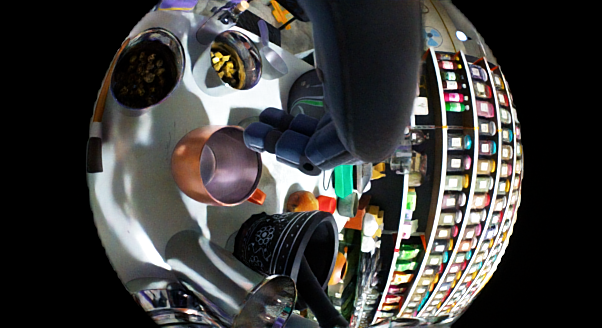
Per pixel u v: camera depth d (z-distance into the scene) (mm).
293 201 403
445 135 919
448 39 1530
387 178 1470
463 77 760
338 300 1505
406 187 1130
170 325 69
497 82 520
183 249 149
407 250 1235
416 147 1288
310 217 239
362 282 1325
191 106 205
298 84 393
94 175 72
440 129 983
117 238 96
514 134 490
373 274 1328
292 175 440
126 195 123
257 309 147
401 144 846
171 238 170
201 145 131
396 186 1439
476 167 813
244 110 297
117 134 110
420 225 1364
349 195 722
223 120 258
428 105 1160
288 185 425
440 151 1016
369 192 1580
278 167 390
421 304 1151
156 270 139
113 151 106
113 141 105
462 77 766
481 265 757
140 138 142
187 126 203
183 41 168
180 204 193
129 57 87
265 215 328
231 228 271
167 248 157
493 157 763
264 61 271
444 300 1013
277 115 108
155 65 140
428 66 1005
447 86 850
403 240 1472
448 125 1099
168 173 180
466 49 1358
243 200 171
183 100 192
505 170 632
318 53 70
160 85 143
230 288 103
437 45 1696
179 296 127
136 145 137
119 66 72
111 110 94
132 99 118
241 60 245
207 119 231
